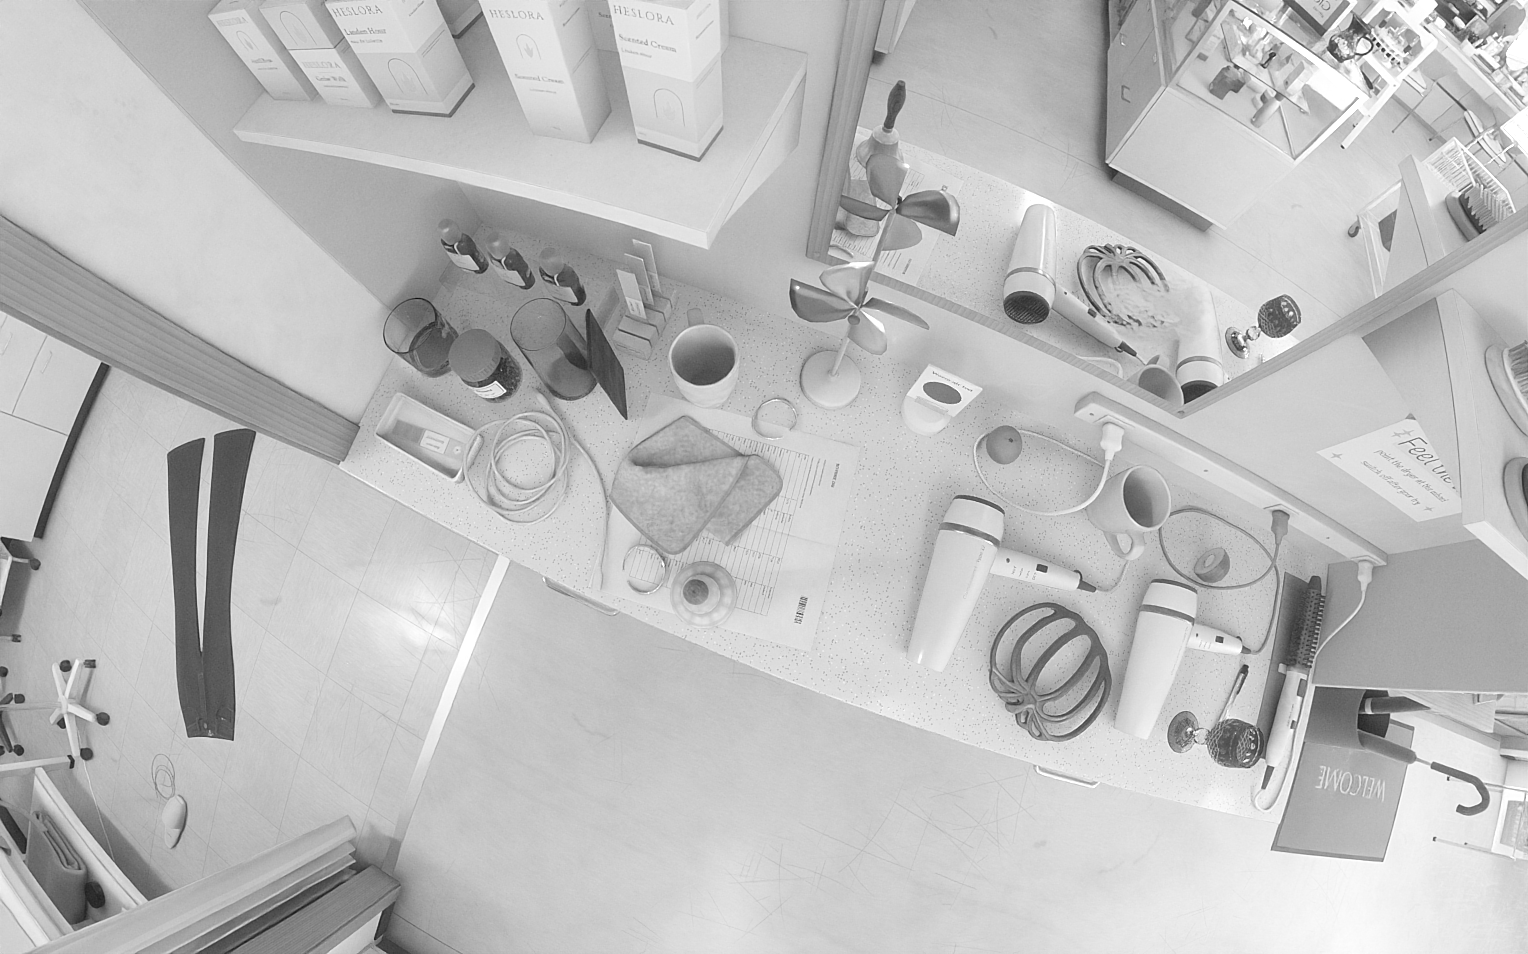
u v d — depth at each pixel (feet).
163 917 1.928
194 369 1.422
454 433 2.367
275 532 5.034
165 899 2.159
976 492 2.315
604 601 2.206
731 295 2.508
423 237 2.302
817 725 4.637
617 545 2.260
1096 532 2.266
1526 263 0.541
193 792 4.240
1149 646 1.964
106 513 5.054
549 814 4.413
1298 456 1.647
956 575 2.007
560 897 4.206
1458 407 0.700
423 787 4.436
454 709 4.638
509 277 2.296
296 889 3.258
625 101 1.140
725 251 2.185
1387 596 1.734
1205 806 1.924
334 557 4.979
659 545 2.253
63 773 4.086
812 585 2.220
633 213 1.063
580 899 4.206
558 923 4.135
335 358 2.124
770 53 1.183
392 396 2.432
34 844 3.005
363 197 1.863
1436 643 1.373
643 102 0.975
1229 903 3.945
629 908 4.194
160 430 5.345
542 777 4.500
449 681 4.695
